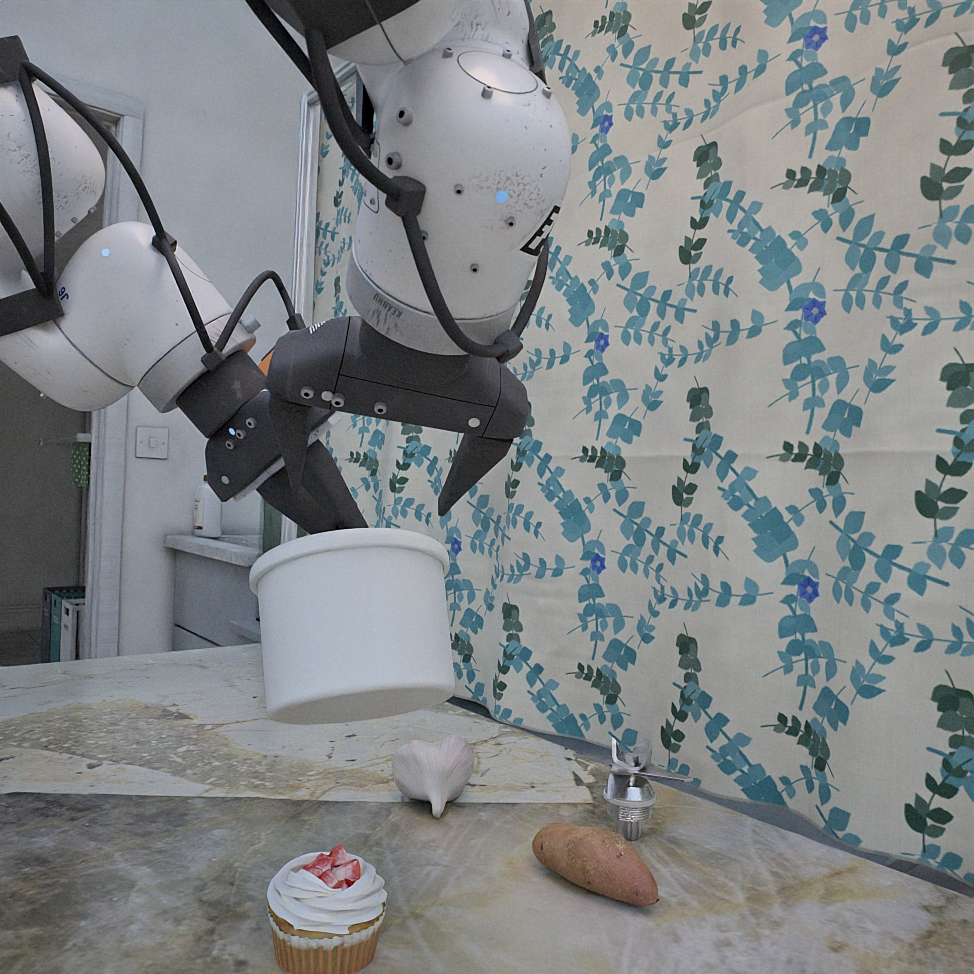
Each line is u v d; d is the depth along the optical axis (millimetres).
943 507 555
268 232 2395
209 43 2261
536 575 868
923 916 489
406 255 301
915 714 565
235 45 2311
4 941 422
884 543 579
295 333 384
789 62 657
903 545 570
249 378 485
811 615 645
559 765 754
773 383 664
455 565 993
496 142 269
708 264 726
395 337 331
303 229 1290
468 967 424
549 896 504
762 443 668
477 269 300
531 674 867
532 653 867
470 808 643
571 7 870
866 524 592
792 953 446
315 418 460
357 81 339
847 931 470
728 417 690
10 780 651
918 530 564
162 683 993
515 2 309
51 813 592
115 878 500
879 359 588
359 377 372
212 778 682
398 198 273
